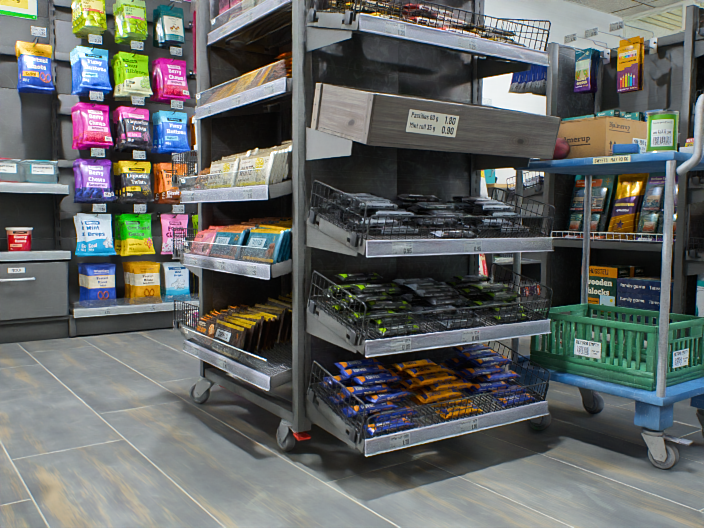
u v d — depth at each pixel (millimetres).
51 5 3690
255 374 1830
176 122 3827
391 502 1560
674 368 2021
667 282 1706
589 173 2194
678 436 2048
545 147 1807
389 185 1897
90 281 3650
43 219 3758
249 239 1923
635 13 6599
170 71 3779
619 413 2285
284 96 2159
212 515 1488
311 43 1692
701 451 1917
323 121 1655
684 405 2389
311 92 1734
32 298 3459
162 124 3791
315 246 1714
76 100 3814
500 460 1835
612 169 2009
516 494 1611
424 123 1564
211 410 2289
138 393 2501
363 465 1792
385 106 1492
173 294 3966
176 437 2008
